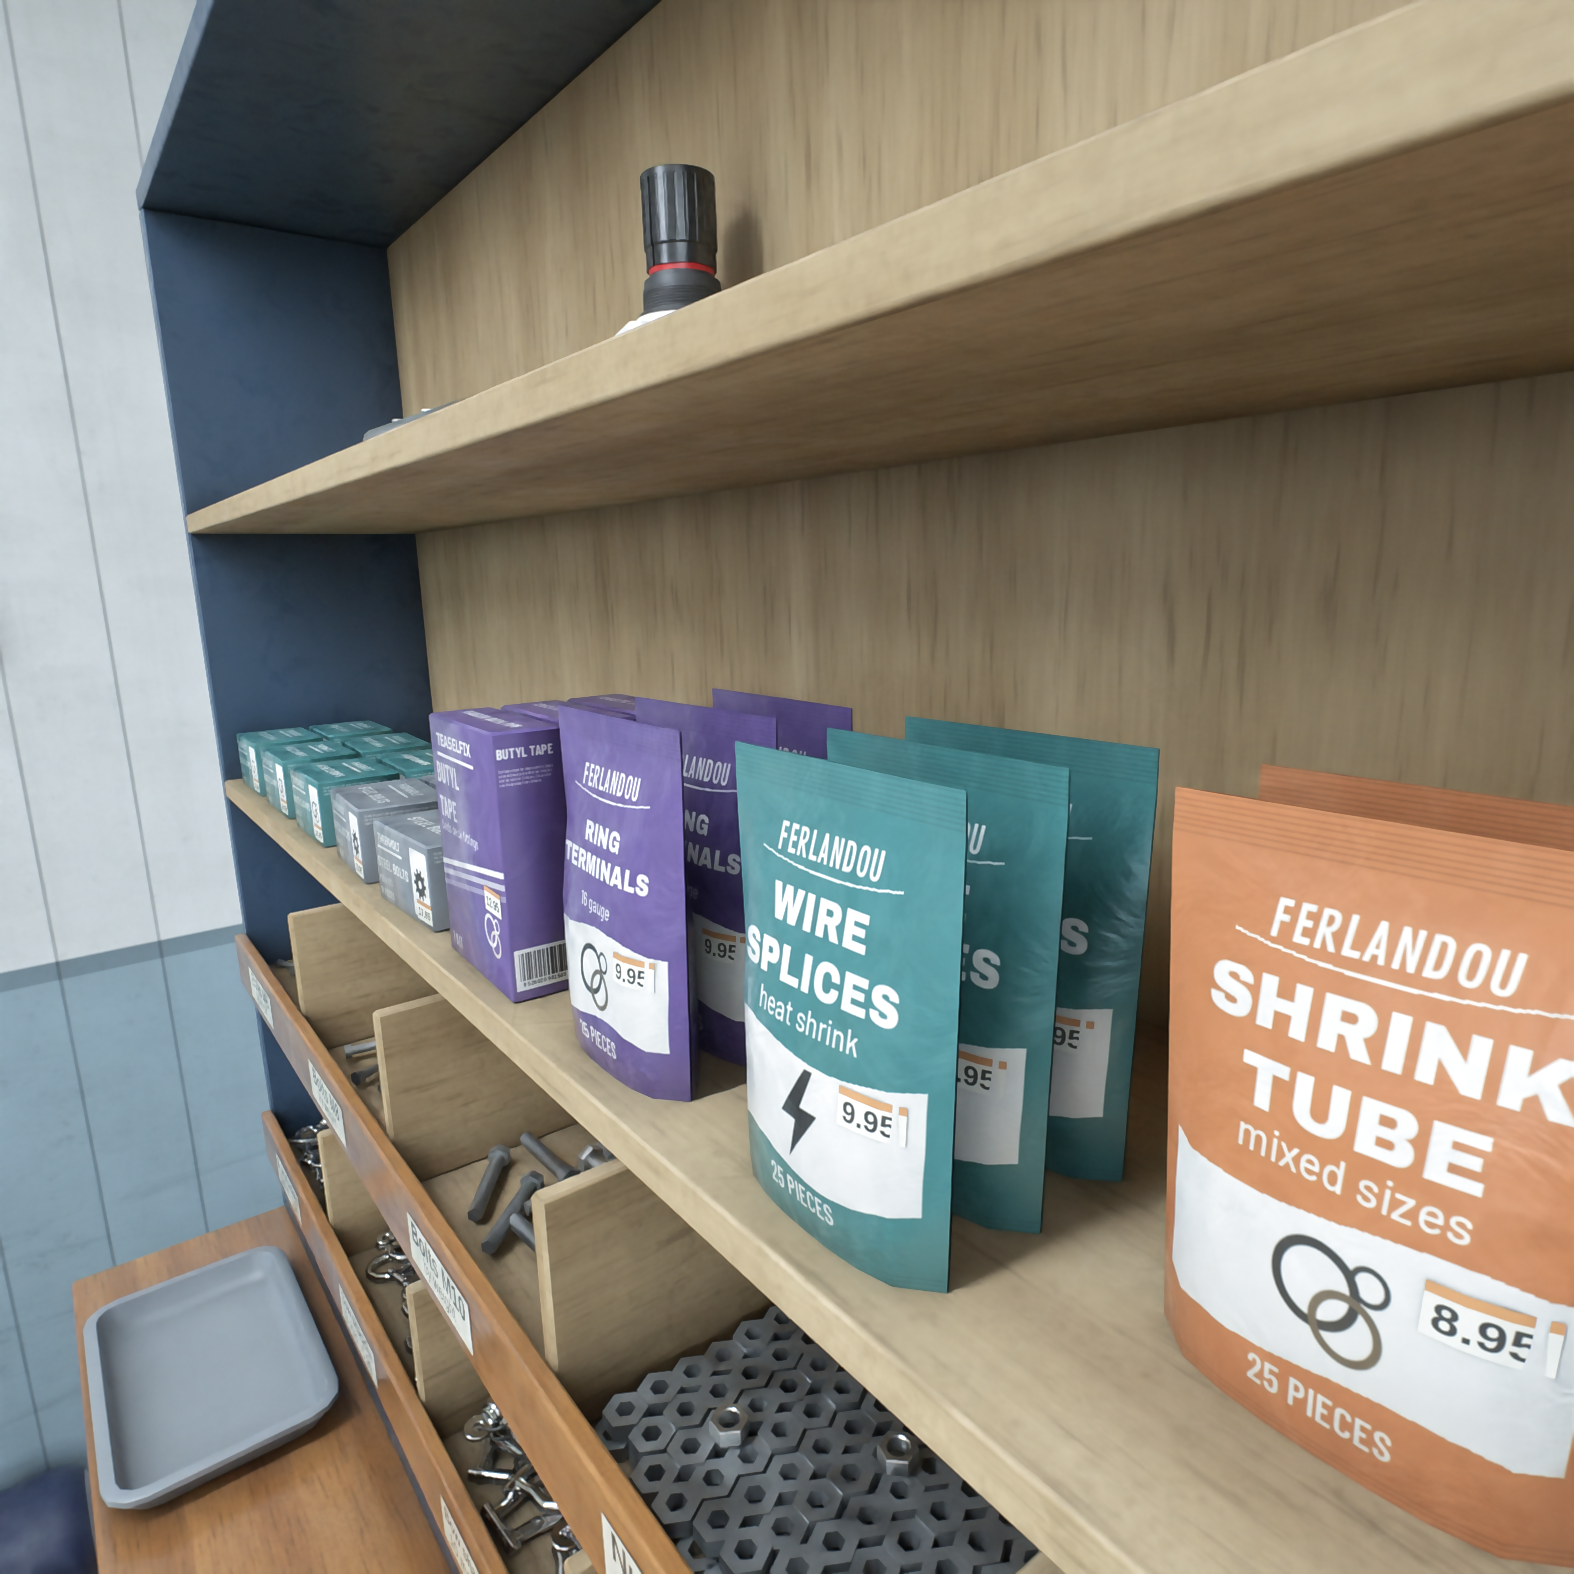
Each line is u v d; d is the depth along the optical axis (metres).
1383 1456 0.215
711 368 0.261
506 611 0.956
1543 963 0.190
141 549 1.534
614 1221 0.486
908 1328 0.270
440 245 0.953
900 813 0.269
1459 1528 0.208
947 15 0.453
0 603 1.442
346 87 0.724
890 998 0.271
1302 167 0.140
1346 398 0.335
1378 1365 0.212
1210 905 0.242
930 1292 0.283
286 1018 0.882
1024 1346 0.263
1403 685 0.344
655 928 0.375
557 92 0.739
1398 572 0.340
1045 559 0.454
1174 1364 0.256
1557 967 0.188
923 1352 0.262
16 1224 1.566
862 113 0.503
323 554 1.080
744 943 0.403
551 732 0.470
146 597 1.547
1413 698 0.342
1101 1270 0.290
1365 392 0.323
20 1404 1.606
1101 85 0.400
